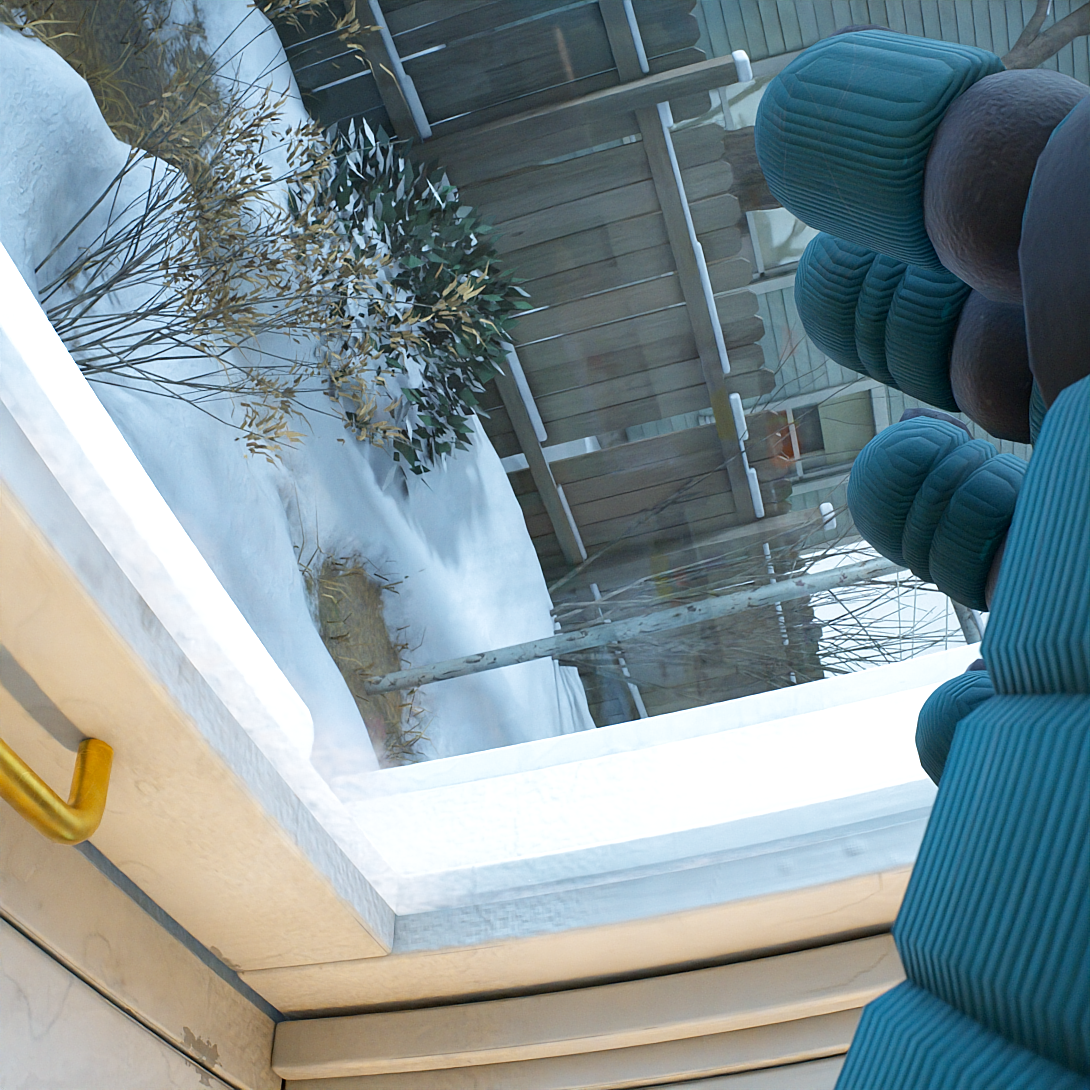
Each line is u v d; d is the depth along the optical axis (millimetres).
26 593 229
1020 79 53
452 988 362
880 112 59
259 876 310
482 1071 354
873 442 97
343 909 323
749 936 338
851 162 61
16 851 270
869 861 320
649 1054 342
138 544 241
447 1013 362
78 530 232
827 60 64
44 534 220
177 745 266
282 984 362
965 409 78
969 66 57
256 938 338
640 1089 339
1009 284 56
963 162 54
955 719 94
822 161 63
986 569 86
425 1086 356
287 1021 377
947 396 80
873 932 341
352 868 333
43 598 230
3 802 271
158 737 264
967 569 87
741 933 337
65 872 288
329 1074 363
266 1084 359
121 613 242
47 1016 262
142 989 307
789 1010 328
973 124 54
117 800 284
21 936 263
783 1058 327
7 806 272
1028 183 52
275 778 298
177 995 324
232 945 342
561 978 357
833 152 62
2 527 216
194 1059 327
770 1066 331
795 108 65
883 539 95
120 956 302
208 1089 324
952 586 90
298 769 300
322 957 347
